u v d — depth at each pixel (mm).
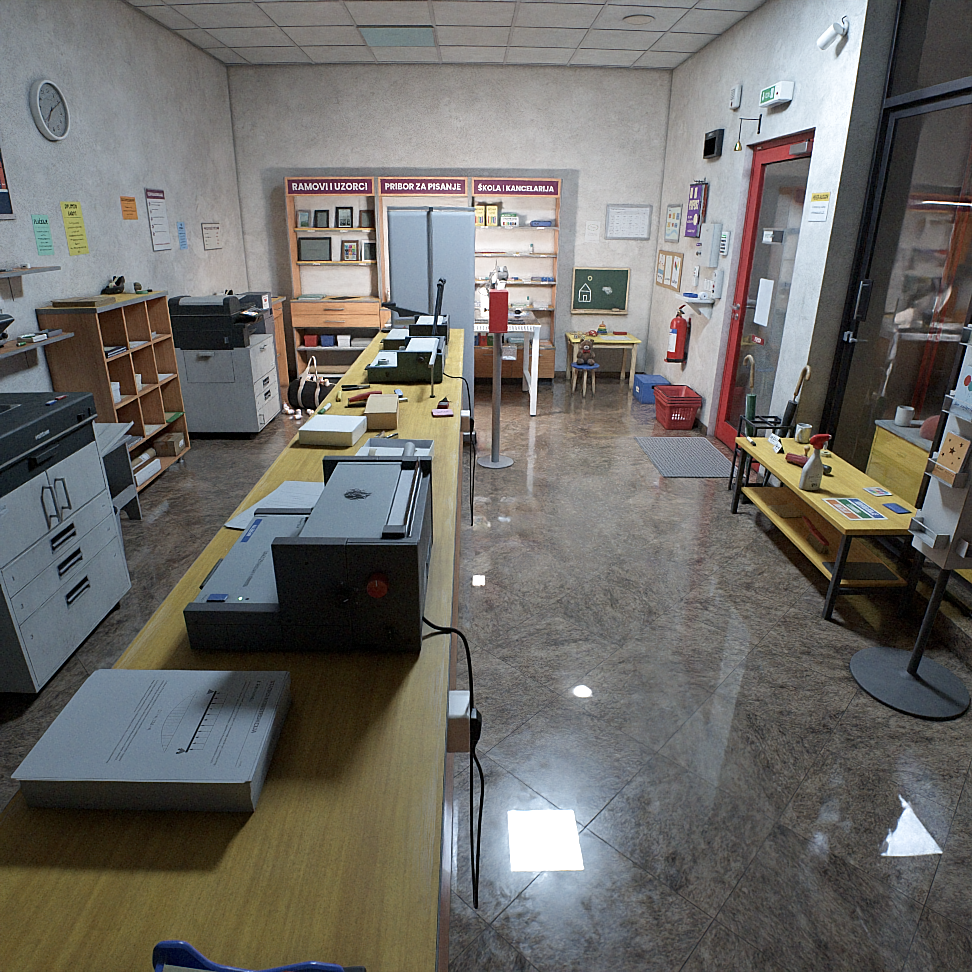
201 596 1109
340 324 6406
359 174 6256
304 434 2105
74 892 683
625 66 5855
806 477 2913
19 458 2059
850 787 1920
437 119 6078
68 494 2304
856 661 2471
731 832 1780
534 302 6673
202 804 788
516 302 6746
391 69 5904
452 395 2729
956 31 2966
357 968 600
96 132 3798
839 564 2664
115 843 744
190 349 4676
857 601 2905
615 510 3825
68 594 2407
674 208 5947
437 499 1713
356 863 732
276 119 6050
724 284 4803
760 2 4003
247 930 654
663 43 5066
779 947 1473
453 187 6043
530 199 6358
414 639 1088
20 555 2093
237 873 715
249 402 4838
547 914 1562
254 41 5083
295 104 6003
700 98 5224
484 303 5753
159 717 867
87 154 3716
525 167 6254
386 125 6091
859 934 1494
